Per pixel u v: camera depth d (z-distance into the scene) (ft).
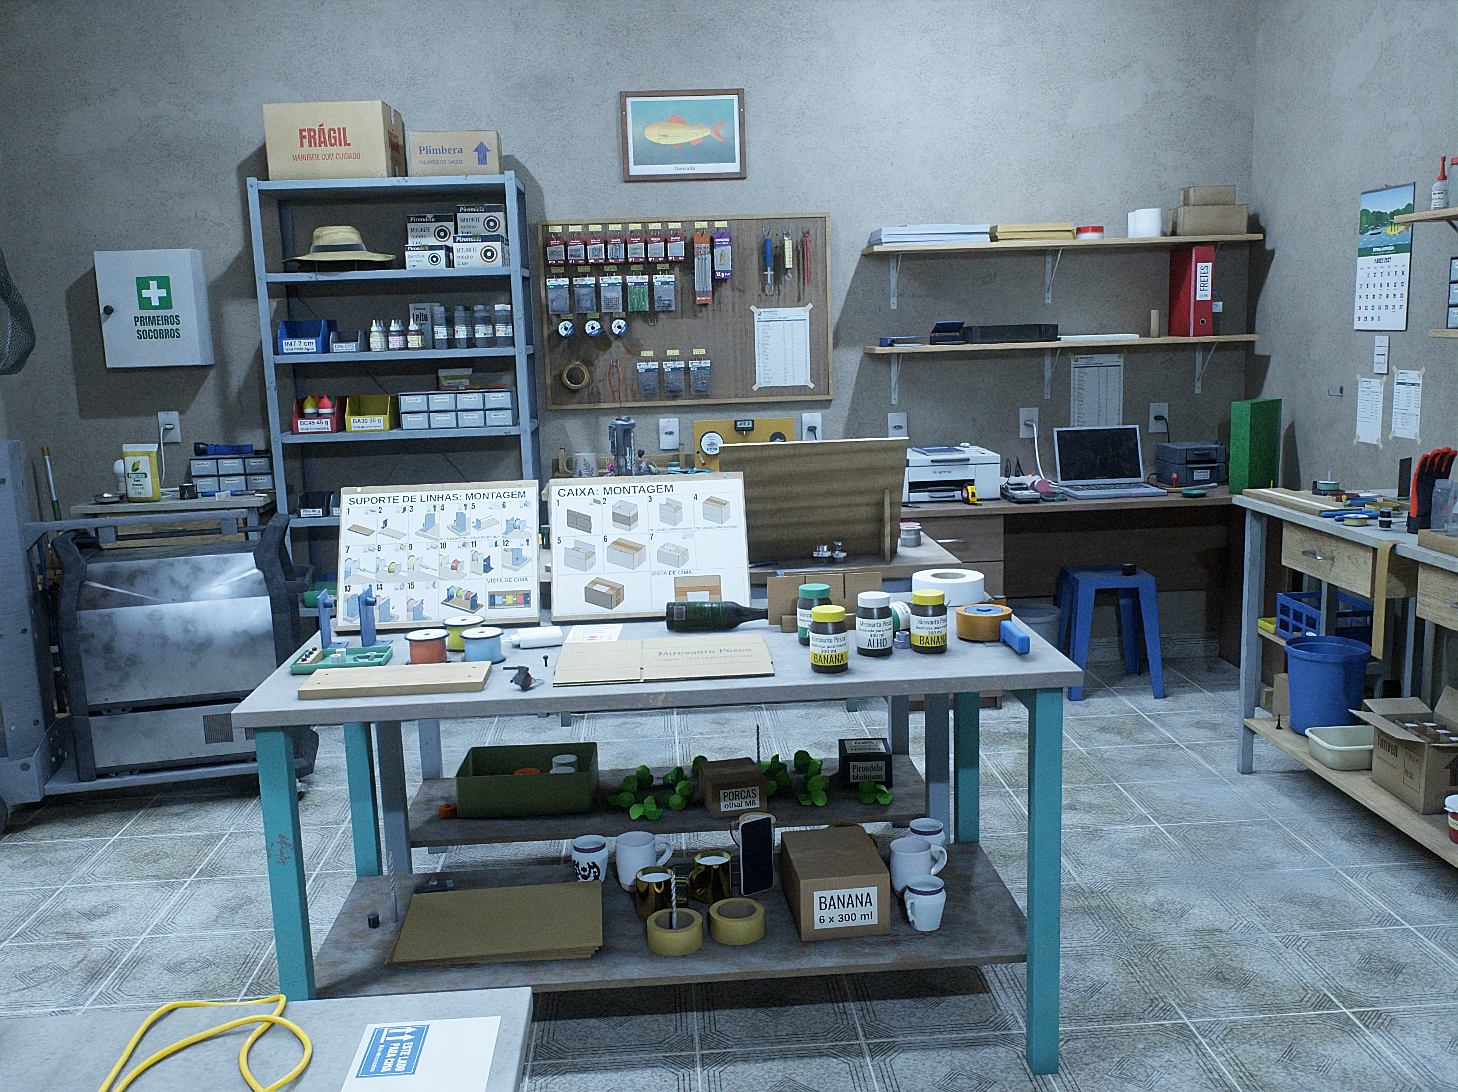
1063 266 16.579
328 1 15.502
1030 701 7.765
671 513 9.380
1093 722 14.907
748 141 16.077
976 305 16.596
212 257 15.919
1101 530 16.968
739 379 16.499
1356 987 8.977
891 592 9.995
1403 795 10.694
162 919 10.647
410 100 15.750
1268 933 9.793
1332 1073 7.988
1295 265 15.514
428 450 16.481
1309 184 15.107
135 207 15.765
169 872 11.580
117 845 12.240
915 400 16.756
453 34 15.652
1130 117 16.313
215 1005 4.145
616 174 16.047
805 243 16.260
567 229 16.053
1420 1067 8.020
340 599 9.085
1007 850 11.450
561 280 16.020
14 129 15.530
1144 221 15.813
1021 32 16.056
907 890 8.501
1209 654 17.572
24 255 15.781
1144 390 16.919
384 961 8.300
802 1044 8.503
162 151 15.675
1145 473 17.110
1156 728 14.621
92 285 15.889
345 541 9.218
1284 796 12.485
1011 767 13.528
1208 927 9.912
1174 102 16.315
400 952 8.219
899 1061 8.271
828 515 10.015
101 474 16.281
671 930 8.251
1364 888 10.480
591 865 9.260
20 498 12.624
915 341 16.626
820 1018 8.810
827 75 16.001
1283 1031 8.465
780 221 16.195
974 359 16.713
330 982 8.054
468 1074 3.645
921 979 9.281
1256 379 16.641
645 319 16.298
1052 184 16.395
